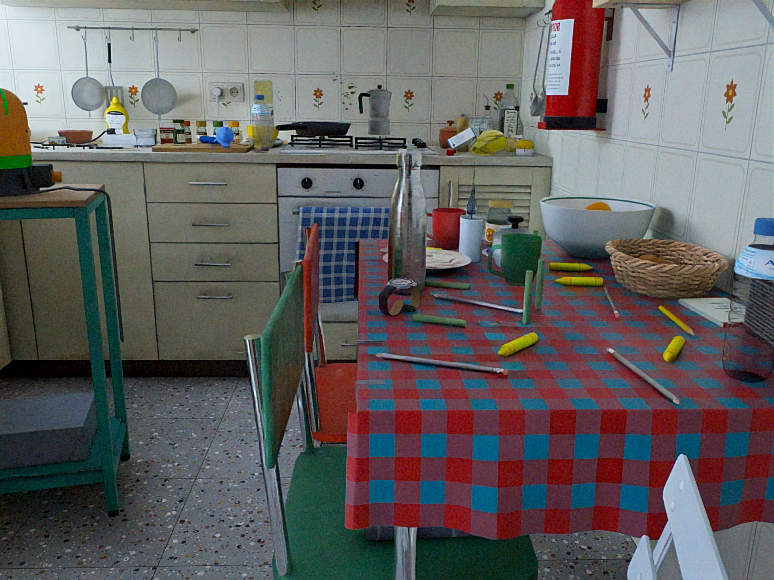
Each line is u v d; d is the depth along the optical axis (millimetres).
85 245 1646
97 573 1626
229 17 2911
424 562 991
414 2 2928
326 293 2559
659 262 1321
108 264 1961
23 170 1684
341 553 1008
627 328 1086
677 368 924
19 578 1606
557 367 921
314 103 3020
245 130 3038
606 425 799
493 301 1222
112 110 2880
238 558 1687
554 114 1967
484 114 2862
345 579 953
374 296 1242
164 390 2647
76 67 2937
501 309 1167
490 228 1662
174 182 2501
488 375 891
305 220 2489
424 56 2988
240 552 1710
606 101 1972
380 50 2974
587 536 1794
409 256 1232
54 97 2966
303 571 968
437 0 2641
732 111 1311
